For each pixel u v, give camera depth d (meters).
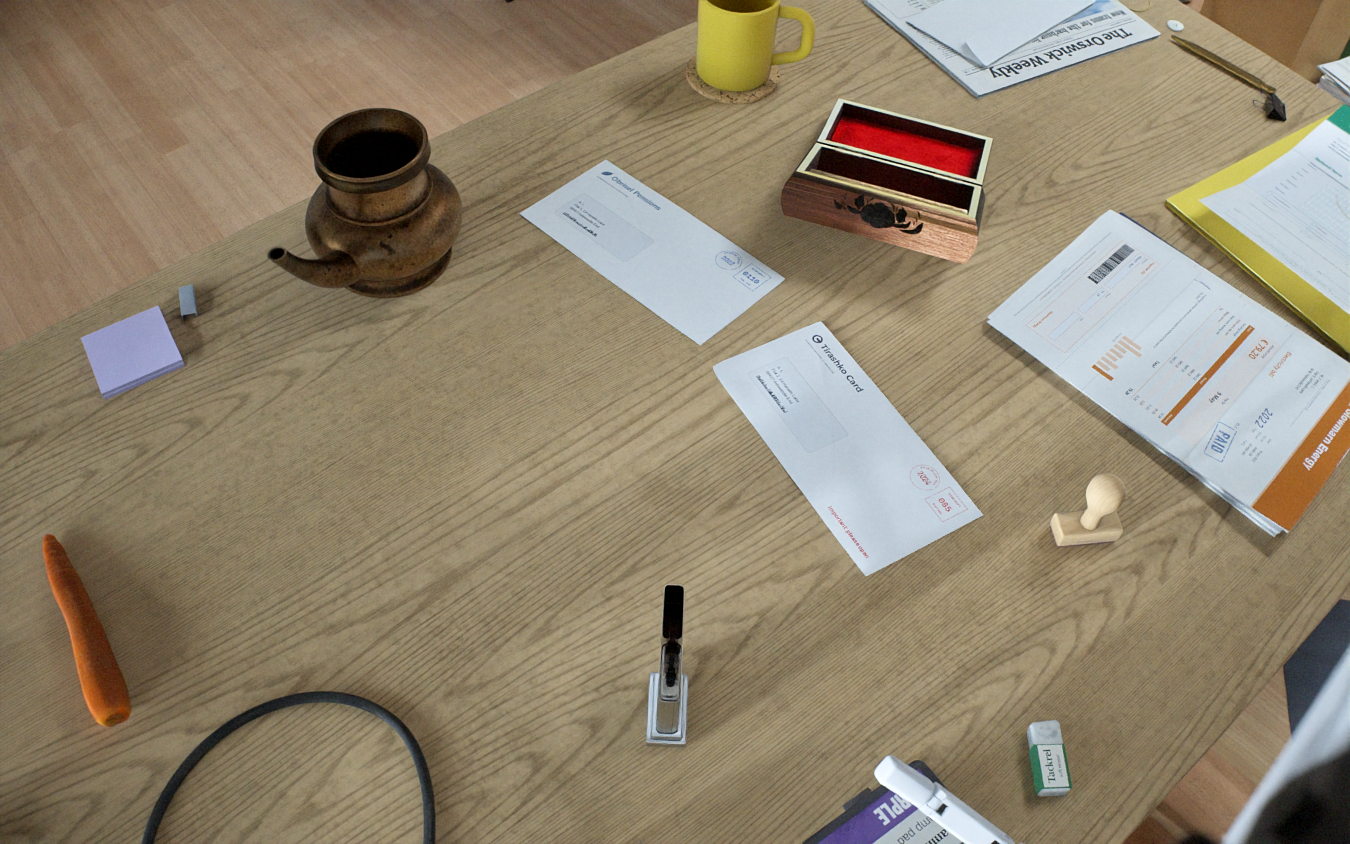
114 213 2.097
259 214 2.105
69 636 0.781
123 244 2.048
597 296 0.997
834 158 1.070
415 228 0.941
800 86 1.189
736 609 0.820
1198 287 1.026
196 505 0.852
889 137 1.129
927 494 0.885
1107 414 0.942
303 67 2.382
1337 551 0.867
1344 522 0.884
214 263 1.005
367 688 0.771
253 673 0.773
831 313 0.996
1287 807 0.100
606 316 0.983
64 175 2.159
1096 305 1.006
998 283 1.028
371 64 2.393
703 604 0.822
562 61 2.417
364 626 0.799
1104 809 0.738
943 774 0.751
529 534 0.851
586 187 1.078
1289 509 0.872
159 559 0.822
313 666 0.779
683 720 0.762
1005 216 1.082
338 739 0.748
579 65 2.410
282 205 2.121
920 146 1.122
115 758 0.729
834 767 0.752
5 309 1.942
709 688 0.783
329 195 0.944
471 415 0.914
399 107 2.306
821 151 1.070
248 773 0.730
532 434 0.906
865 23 1.267
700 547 0.850
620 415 0.920
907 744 0.763
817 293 1.010
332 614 0.803
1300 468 0.904
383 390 0.926
